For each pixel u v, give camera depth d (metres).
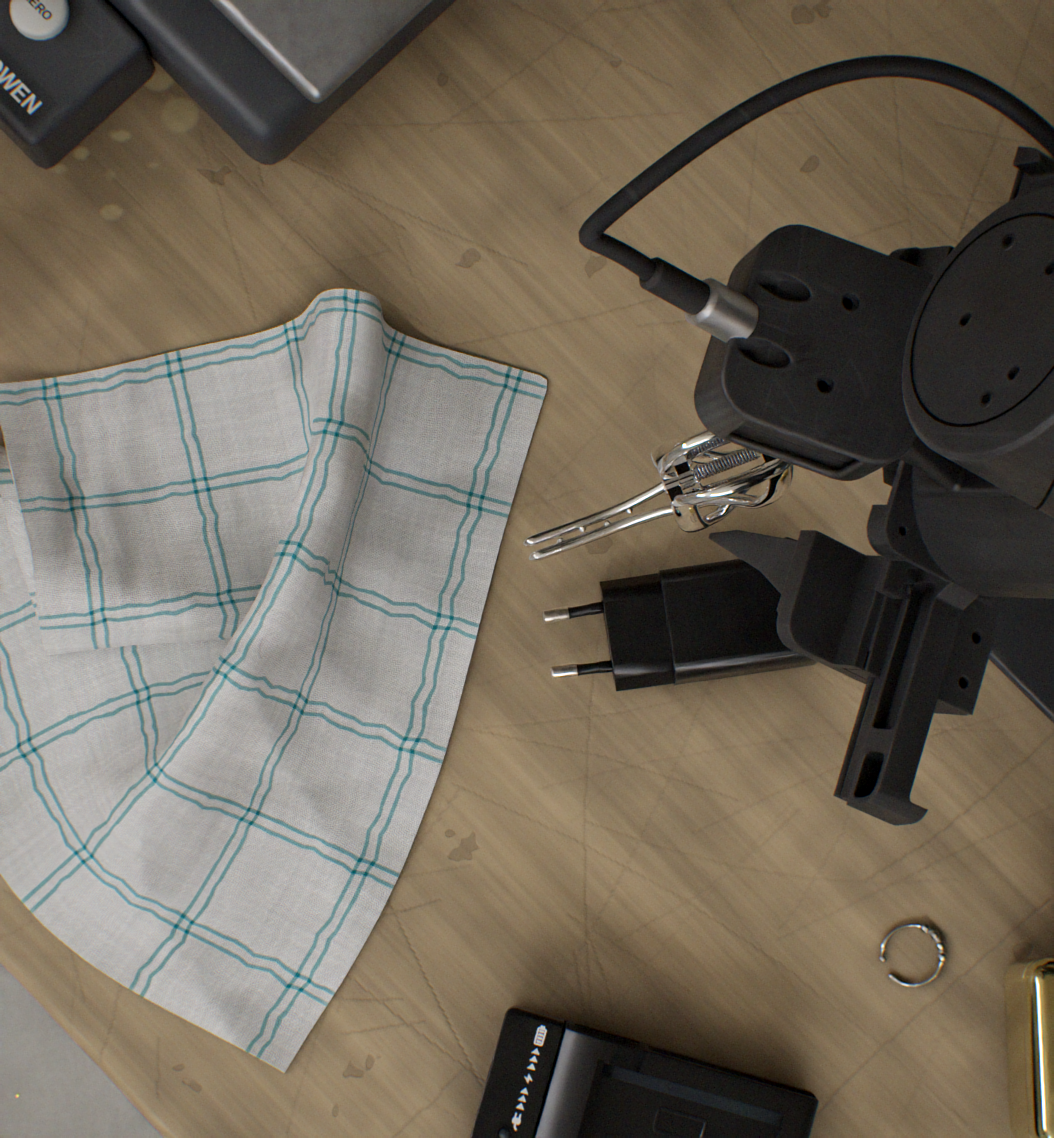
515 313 0.914
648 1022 0.883
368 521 0.900
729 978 0.885
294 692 0.880
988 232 0.606
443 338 0.913
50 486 0.893
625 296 0.915
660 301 0.915
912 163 0.920
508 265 0.916
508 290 0.915
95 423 0.907
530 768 0.894
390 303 0.915
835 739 0.895
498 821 0.892
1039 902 0.888
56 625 0.881
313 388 0.896
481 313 0.914
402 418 0.908
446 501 0.904
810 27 0.927
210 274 0.916
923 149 0.921
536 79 0.925
